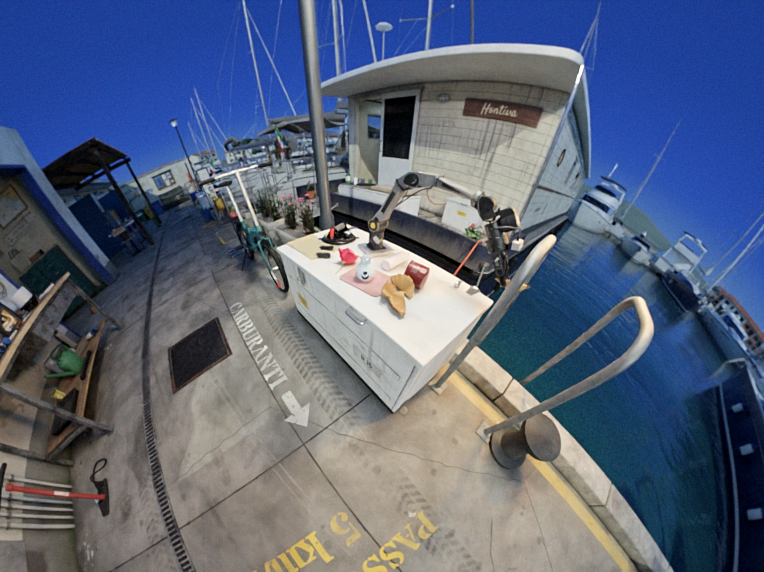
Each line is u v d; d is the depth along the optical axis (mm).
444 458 886
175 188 6638
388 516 762
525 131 1102
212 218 3610
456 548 657
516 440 759
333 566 650
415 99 1620
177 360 1267
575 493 681
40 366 762
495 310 558
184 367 1231
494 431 853
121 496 728
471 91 1123
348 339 916
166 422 1005
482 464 851
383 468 880
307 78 435
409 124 1995
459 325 612
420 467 872
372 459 905
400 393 789
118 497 721
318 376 1162
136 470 827
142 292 1965
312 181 4184
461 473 839
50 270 1372
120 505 699
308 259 868
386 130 2310
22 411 511
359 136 2790
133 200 5581
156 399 1093
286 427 1001
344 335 929
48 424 704
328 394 1098
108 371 1250
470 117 1397
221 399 1091
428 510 763
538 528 636
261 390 1121
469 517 724
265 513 770
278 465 894
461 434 944
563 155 1367
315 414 1037
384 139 2469
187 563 601
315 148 736
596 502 574
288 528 739
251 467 887
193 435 968
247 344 1318
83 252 1700
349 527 743
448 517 737
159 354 1318
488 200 411
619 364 288
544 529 626
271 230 1691
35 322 532
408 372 640
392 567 639
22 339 425
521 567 553
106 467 808
